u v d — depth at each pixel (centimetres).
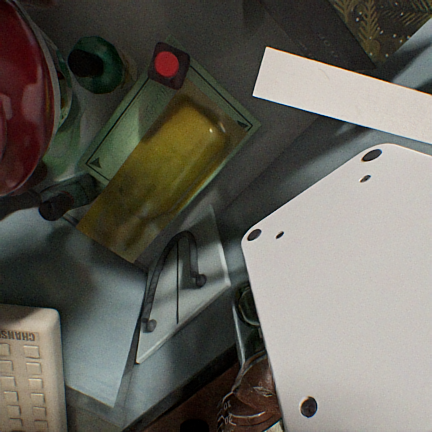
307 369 6.8
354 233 9.1
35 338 14.4
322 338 7.2
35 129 7.3
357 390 5.8
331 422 5.7
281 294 9.2
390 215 8.7
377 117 11.8
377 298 7.0
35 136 7.4
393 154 10.8
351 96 11.4
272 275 10.2
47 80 7.3
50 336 14.7
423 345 5.7
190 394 19.6
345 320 7.1
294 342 7.6
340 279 8.1
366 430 5.3
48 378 15.8
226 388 19.1
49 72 7.4
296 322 8.0
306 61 10.9
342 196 10.9
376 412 5.4
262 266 10.9
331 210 10.7
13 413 16.7
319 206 11.4
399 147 10.9
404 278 6.9
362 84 11.3
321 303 8.0
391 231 8.2
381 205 9.2
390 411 5.2
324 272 8.7
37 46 6.7
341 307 7.5
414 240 7.5
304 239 10.5
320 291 8.3
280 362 7.4
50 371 15.6
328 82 11.2
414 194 8.7
